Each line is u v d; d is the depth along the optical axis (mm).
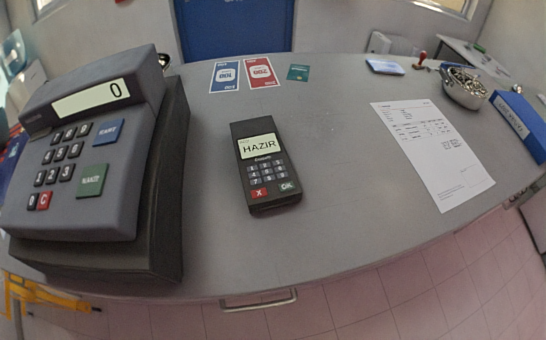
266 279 264
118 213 158
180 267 244
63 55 1052
